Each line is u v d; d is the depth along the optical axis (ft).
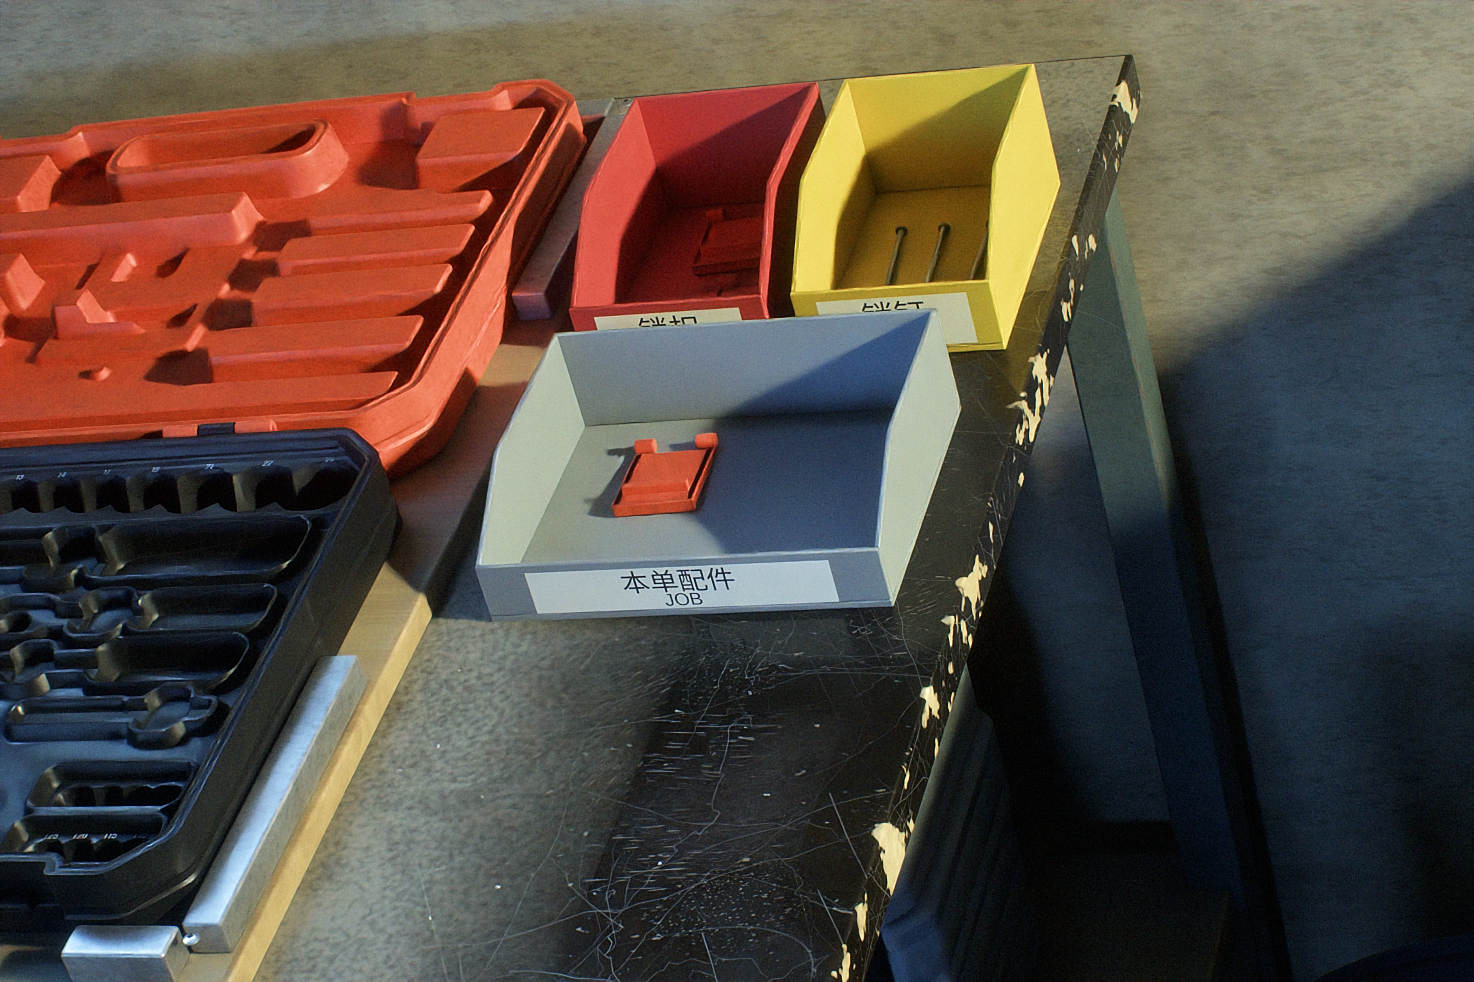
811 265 6.279
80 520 6.068
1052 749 8.038
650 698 5.587
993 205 6.130
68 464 6.208
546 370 6.085
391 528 5.982
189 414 6.272
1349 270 7.129
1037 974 7.732
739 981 5.009
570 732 5.564
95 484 6.181
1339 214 7.060
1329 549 7.537
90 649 5.726
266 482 6.086
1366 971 6.576
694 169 6.715
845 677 5.515
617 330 6.104
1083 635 7.829
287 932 5.323
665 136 6.687
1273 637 7.707
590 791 5.434
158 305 6.702
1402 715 7.746
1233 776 7.719
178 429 6.160
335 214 6.686
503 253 6.469
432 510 6.067
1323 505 7.475
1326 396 7.316
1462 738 7.743
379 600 5.887
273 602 5.715
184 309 6.686
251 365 6.378
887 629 5.588
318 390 6.211
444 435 6.197
